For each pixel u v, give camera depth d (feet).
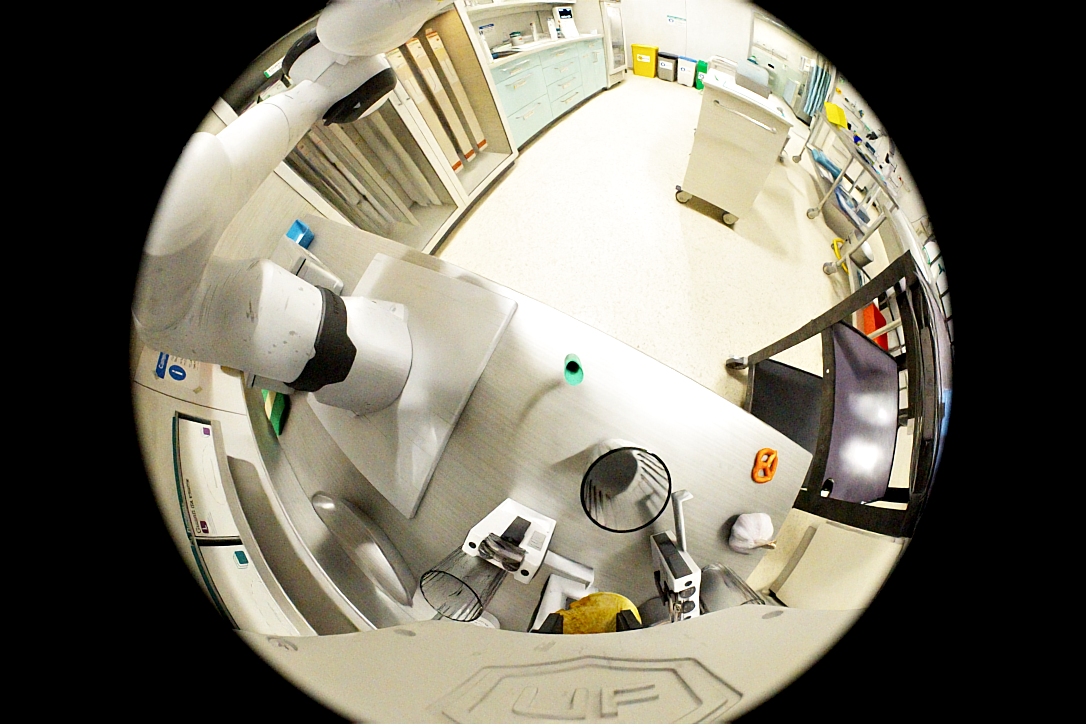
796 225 3.658
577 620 0.275
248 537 0.329
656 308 3.902
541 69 3.717
